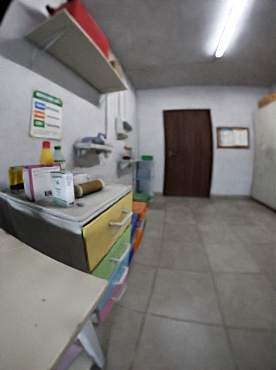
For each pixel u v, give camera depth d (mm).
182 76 1870
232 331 207
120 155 1650
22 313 58
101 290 97
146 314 383
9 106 443
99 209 312
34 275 108
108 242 353
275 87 1314
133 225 711
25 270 113
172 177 2540
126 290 563
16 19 306
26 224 349
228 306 327
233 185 2056
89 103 1010
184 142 2379
